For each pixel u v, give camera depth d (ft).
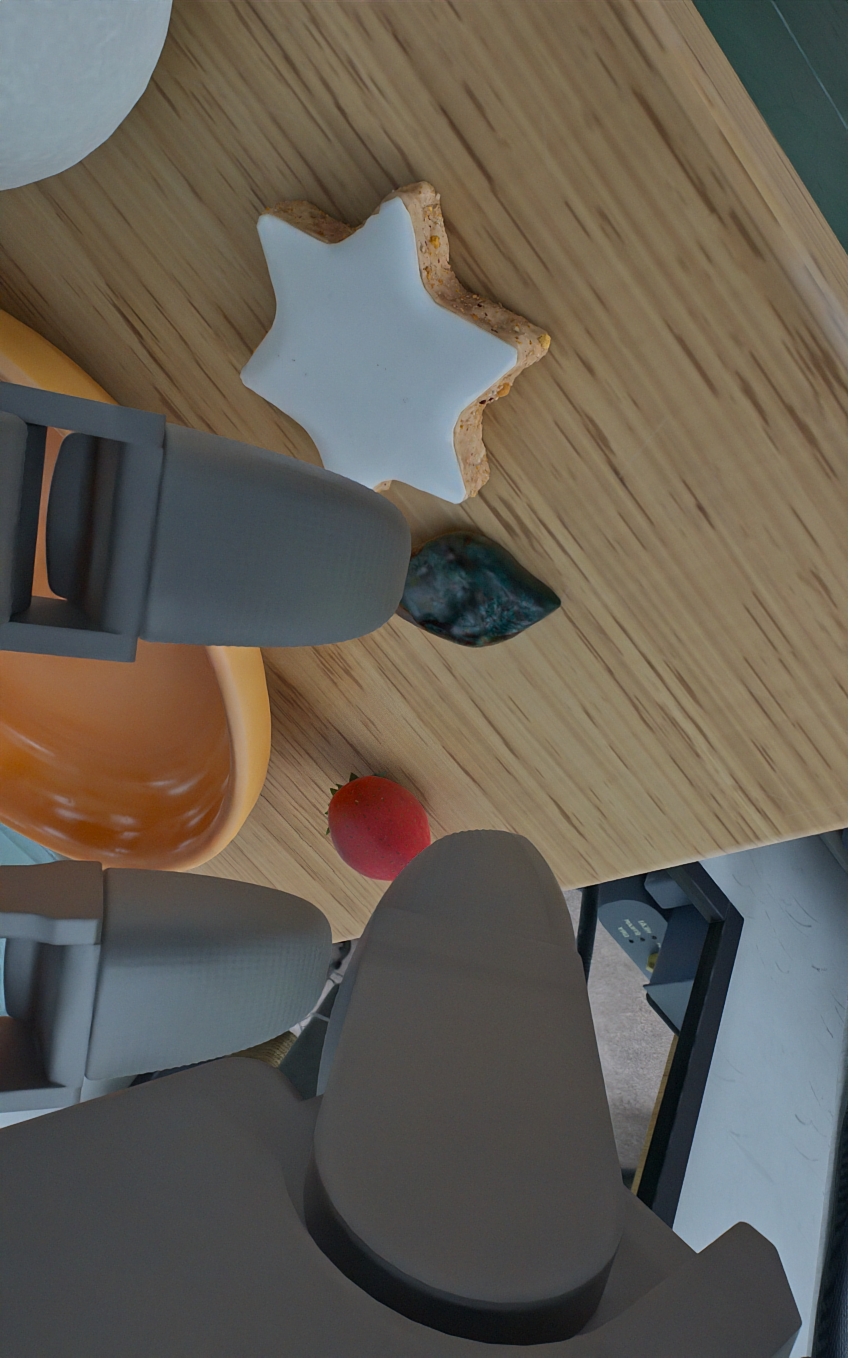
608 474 0.444
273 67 0.401
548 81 0.356
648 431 0.421
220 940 0.351
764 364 0.381
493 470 0.472
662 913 2.678
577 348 0.413
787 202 0.357
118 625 0.296
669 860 0.585
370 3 0.368
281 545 0.305
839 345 0.365
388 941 0.177
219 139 0.433
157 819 0.764
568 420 0.436
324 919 0.395
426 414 0.434
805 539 0.417
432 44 0.367
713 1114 2.574
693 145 0.346
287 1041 1.723
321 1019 1.789
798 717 0.476
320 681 0.640
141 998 0.335
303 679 0.648
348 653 0.609
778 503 0.413
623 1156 2.210
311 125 0.409
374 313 0.414
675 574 0.459
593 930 2.440
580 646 0.515
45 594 0.674
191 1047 0.353
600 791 0.576
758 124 0.373
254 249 0.460
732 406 0.397
